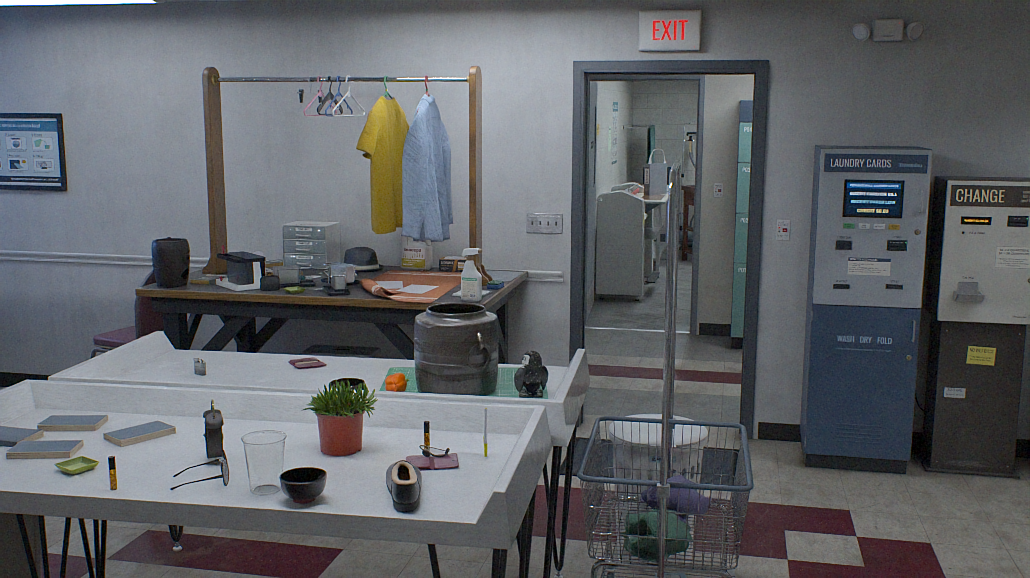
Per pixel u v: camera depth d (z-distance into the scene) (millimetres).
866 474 5225
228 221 6237
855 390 5175
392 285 5342
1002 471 5216
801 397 5686
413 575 4076
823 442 5252
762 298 5642
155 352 4120
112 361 3840
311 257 5881
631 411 6288
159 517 2629
